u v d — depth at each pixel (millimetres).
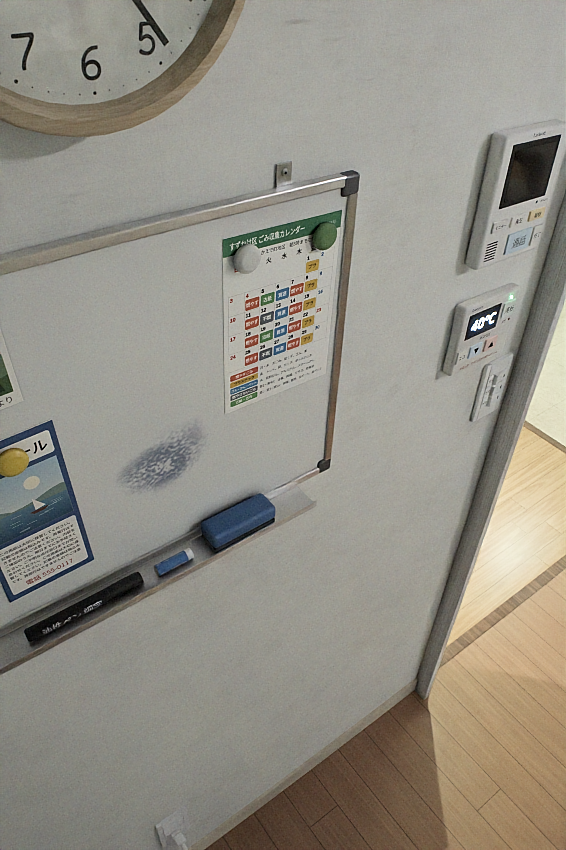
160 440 711
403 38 630
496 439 1250
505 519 2384
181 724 1125
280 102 588
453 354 977
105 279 566
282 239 661
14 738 857
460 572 1492
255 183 619
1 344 537
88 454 660
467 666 1928
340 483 1010
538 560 2242
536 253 998
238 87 555
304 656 1283
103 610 749
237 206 604
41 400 592
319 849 1542
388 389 950
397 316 869
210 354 688
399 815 1606
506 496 2474
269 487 882
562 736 1769
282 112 595
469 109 740
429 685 1792
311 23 563
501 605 2094
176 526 807
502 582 2167
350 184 672
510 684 1886
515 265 979
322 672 1386
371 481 1066
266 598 1064
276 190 627
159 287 604
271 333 725
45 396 592
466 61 697
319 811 1609
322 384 831
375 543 1200
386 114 670
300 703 1407
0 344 537
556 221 982
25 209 503
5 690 794
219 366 705
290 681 1308
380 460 1047
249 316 691
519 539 2312
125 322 602
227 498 839
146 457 712
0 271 502
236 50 536
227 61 536
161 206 573
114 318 593
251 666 1166
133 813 1205
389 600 1393
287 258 679
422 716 1807
